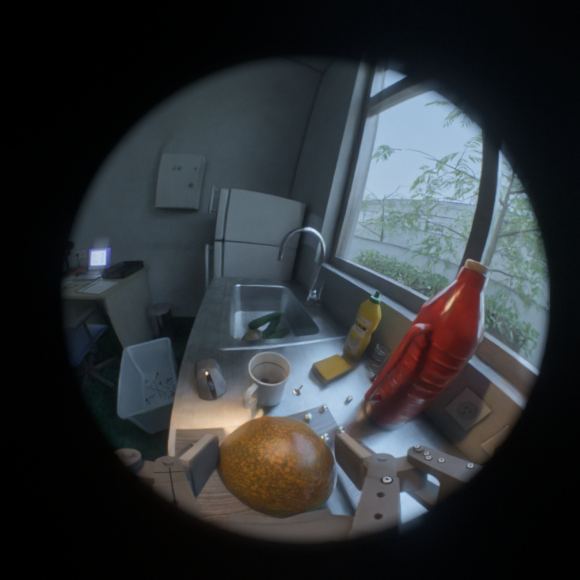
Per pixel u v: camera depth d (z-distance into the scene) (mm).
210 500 84
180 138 649
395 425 228
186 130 631
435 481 115
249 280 899
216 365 299
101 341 766
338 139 602
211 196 678
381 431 241
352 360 452
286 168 1165
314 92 767
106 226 650
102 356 666
